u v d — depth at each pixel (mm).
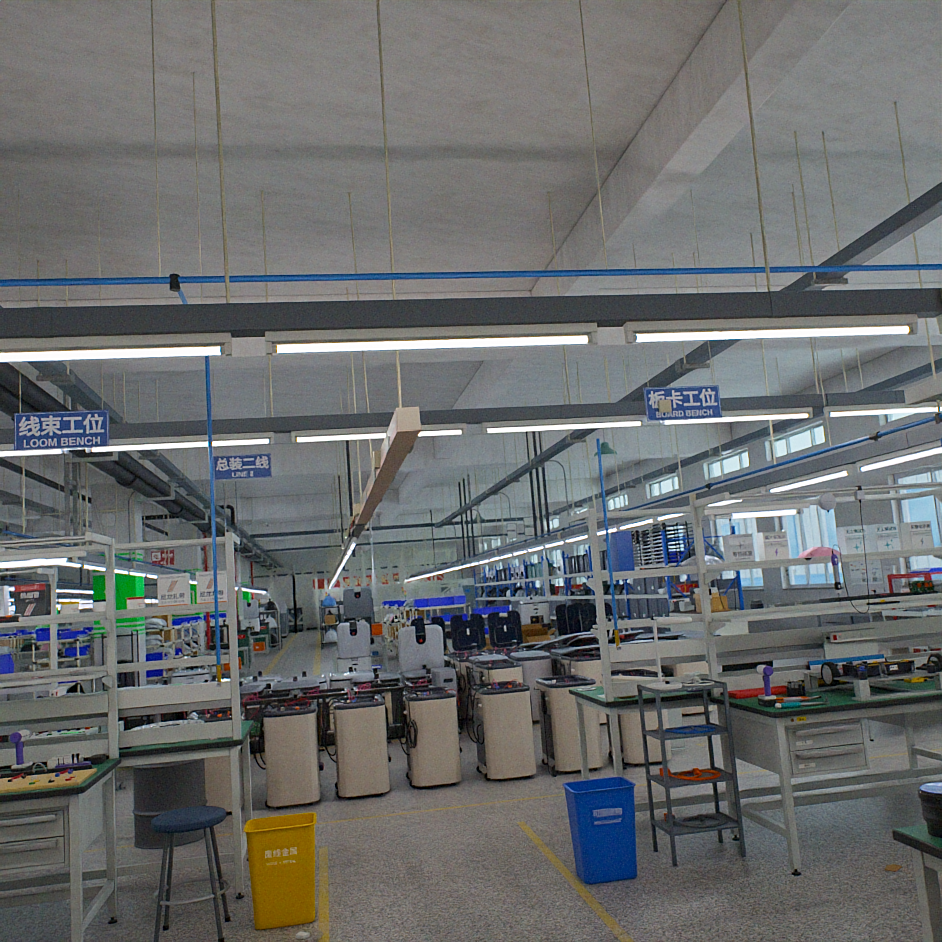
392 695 9656
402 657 10879
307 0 4541
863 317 3673
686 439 18303
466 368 12339
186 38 4767
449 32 4890
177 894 4870
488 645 20056
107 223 6929
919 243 8780
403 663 10885
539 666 10013
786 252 8743
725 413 6927
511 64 5235
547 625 17445
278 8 4584
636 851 4999
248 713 9401
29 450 6039
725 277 9348
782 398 6995
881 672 4794
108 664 4673
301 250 7757
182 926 4368
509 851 5185
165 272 8016
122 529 16156
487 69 5267
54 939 4326
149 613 4842
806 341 9815
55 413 6101
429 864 5056
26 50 4763
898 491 13457
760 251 8659
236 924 4338
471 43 5004
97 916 4612
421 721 7036
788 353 12925
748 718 4815
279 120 5646
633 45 5142
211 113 5506
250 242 7502
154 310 3189
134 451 16519
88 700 4628
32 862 3905
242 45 4863
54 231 6998
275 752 6719
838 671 4893
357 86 5338
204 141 5829
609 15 4851
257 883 4252
